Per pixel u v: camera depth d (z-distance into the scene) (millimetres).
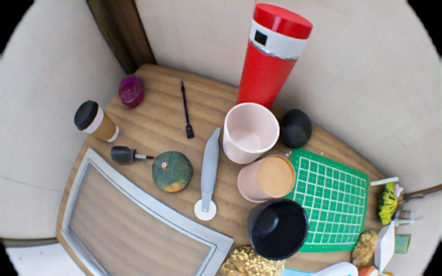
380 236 174
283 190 170
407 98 82
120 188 228
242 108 210
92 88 280
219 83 327
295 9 115
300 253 205
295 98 279
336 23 98
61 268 143
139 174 250
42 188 172
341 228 213
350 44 110
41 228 140
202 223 226
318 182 250
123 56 316
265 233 214
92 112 179
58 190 239
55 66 131
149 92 316
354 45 106
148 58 337
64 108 212
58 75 152
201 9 171
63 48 125
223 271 185
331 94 213
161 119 290
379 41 67
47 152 186
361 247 170
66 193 219
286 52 110
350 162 269
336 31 109
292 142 231
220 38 223
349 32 95
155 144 271
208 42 242
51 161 205
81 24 129
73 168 243
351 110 209
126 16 192
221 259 195
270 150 274
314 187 247
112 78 334
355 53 116
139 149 267
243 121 251
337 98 211
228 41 224
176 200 238
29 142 118
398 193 191
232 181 253
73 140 276
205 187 232
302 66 201
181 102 306
